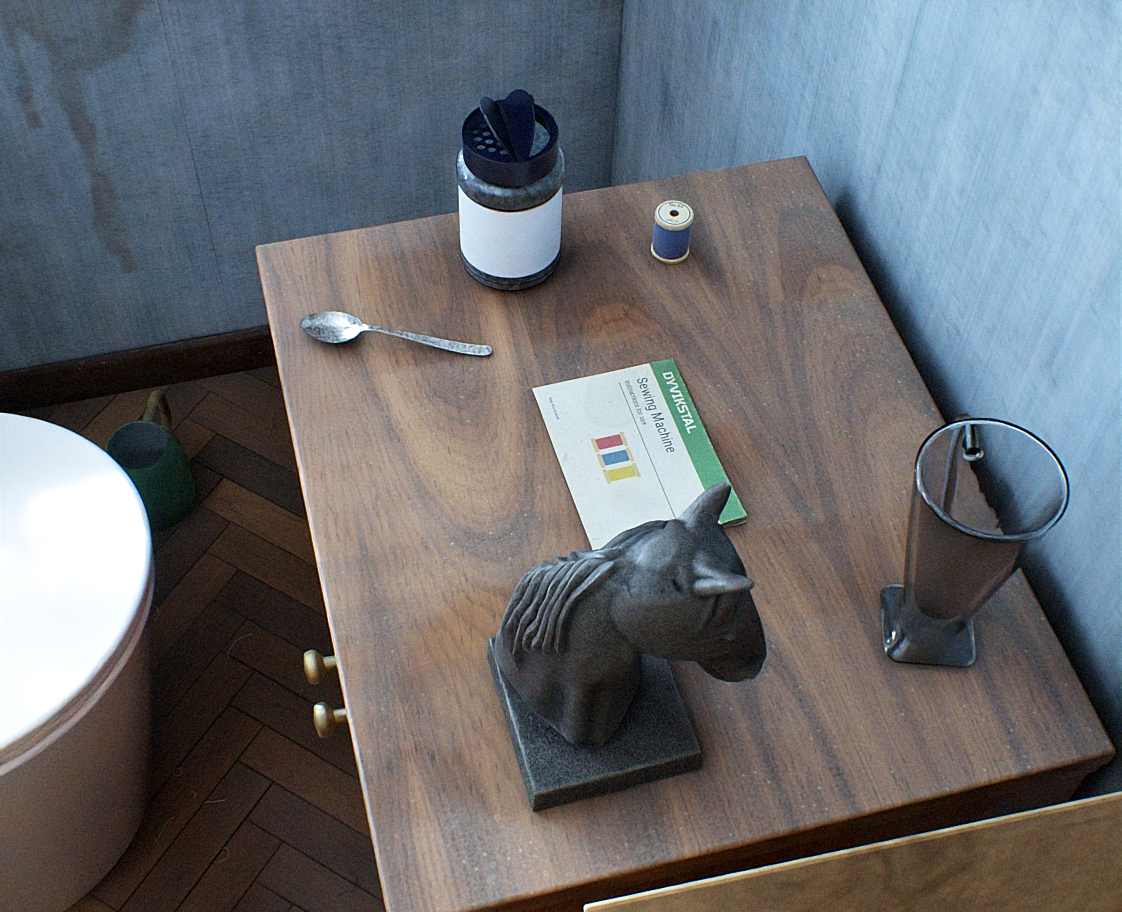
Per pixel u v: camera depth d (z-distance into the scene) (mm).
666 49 1630
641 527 798
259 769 1728
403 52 1737
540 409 1056
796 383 1079
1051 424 968
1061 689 937
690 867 892
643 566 777
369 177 1875
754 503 1016
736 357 1092
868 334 1108
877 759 906
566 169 1952
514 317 1110
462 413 1055
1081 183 878
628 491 1016
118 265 1884
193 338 2020
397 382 1070
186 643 1823
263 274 1129
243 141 1780
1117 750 966
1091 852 637
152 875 1651
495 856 864
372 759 898
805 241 1164
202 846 1672
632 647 808
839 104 1201
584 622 799
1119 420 888
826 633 957
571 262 1144
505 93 1825
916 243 1112
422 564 980
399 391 1065
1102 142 849
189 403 2043
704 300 1124
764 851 904
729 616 786
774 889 606
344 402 1058
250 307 2003
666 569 772
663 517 1003
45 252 1836
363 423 1048
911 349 1157
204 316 1994
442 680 930
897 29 1074
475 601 965
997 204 981
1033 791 956
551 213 1075
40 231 1808
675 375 1078
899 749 910
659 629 784
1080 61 855
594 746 882
